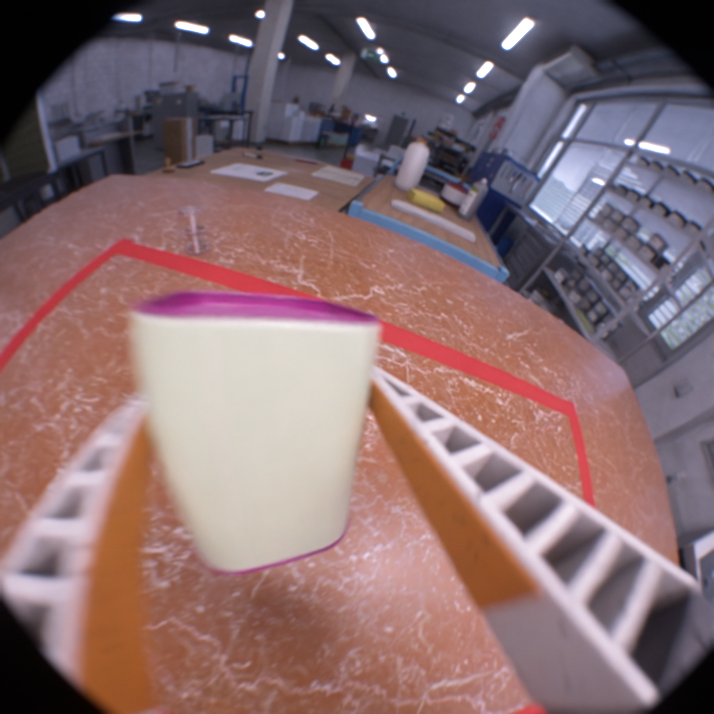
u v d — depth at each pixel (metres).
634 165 0.764
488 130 6.639
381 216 0.584
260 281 0.282
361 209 0.575
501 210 2.876
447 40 2.313
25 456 0.077
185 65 3.493
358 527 0.168
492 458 0.054
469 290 0.445
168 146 1.954
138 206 0.305
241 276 0.277
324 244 0.376
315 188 0.805
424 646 0.119
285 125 4.341
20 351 0.106
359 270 0.360
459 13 1.440
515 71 2.509
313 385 0.054
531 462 0.257
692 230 0.499
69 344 0.145
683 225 0.564
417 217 0.678
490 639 0.128
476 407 0.277
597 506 0.248
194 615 0.091
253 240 0.329
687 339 0.949
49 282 0.158
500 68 2.672
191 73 4.011
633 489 0.298
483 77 3.863
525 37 1.411
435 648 0.119
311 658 0.098
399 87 8.255
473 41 2.220
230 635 0.092
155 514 0.120
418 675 0.102
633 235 0.887
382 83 8.163
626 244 0.915
